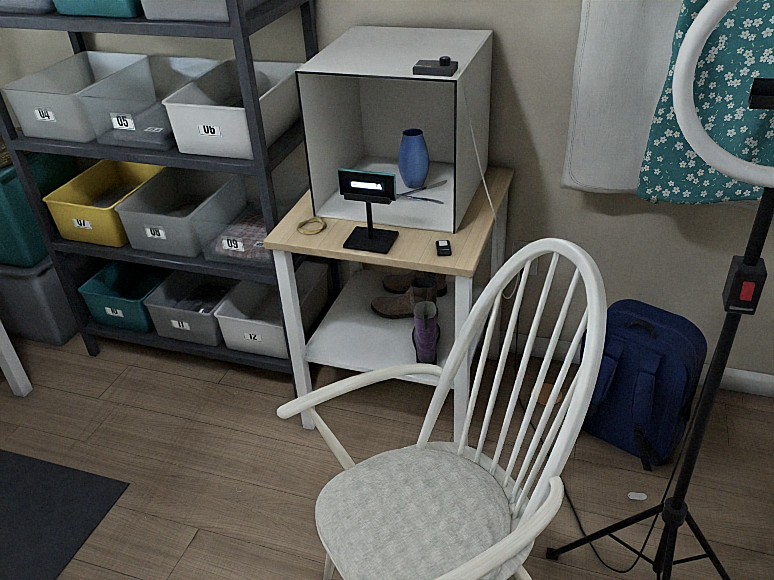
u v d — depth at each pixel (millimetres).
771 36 1505
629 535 1857
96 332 2503
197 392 2403
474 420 2225
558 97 1927
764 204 1002
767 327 2119
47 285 2511
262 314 2510
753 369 2218
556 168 2047
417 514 1399
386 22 1964
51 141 2070
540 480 1291
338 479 1491
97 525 1972
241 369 2488
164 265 2187
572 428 1237
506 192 1987
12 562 1888
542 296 1331
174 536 1931
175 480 2091
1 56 2488
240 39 1654
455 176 1688
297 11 2031
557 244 1273
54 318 2579
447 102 2007
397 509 1409
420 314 1974
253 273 2084
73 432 2279
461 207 1808
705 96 1633
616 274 2182
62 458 2189
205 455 2166
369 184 1673
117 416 2328
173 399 2381
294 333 1999
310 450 2159
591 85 1760
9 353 2338
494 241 2179
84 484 2092
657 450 2004
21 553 1909
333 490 1462
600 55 1715
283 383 2416
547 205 2124
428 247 1737
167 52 2254
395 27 1934
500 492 1463
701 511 1907
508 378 2375
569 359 1283
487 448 2127
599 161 1872
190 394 2397
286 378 2436
